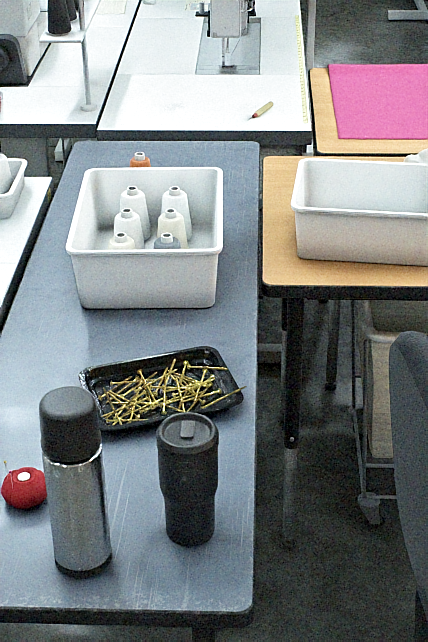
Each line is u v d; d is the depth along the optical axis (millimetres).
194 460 1369
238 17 2921
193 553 1447
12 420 1701
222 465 1600
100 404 1732
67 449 1295
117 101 2823
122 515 1512
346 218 2056
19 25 2915
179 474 1383
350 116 2757
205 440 1372
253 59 3090
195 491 1398
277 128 2651
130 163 2305
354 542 2501
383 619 2303
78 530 1363
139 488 1560
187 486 1392
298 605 2340
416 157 2539
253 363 1825
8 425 1690
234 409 1717
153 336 1901
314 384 3034
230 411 1712
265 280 2061
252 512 1513
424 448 1370
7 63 2889
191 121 2697
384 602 2344
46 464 1323
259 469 2726
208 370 1807
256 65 3048
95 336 1903
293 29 3323
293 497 2406
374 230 2063
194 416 1419
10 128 2711
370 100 2851
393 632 2273
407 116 2752
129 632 2283
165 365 1815
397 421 1543
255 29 3329
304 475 2704
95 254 1899
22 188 2357
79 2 2629
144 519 1504
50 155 4420
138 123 2691
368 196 2261
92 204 2190
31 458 1621
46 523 1500
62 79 2971
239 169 2496
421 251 2075
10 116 2744
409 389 1405
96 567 1406
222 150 2591
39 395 1756
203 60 3089
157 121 2701
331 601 2348
